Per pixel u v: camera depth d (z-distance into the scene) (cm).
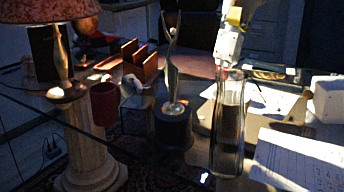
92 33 138.4
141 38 257.6
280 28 287.2
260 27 286.0
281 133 70.4
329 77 77.1
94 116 75.0
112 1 230.6
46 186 165.3
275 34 279.6
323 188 52.6
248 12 76.8
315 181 54.4
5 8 72.6
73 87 94.3
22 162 187.9
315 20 309.0
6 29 196.9
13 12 71.3
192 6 187.8
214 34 189.2
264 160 60.6
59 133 220.7
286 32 330.8
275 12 273.0
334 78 76.4
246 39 299.1
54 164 184.1
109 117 74.7
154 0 260.8
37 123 231.2
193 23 189.4
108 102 73.2
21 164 186.0
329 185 53.3
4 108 205.6
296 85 97.3
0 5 74.8
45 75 107.2
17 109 214.7
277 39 282.6
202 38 190.8
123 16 230.2
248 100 62.5
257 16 284.5
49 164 183.9
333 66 312.3
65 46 106.6
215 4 184.6
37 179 171.1
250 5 76.4
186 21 190.3
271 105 84.7
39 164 185.5
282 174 56.5
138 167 179.1
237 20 76.4
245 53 304.8
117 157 189.3
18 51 207.3
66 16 73.5
